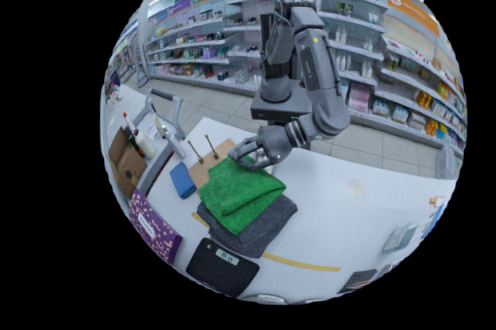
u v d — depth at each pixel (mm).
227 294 123
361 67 1669
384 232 289
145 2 1293
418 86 1197
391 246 209
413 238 212
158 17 1990
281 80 787
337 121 343
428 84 1221
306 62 355
